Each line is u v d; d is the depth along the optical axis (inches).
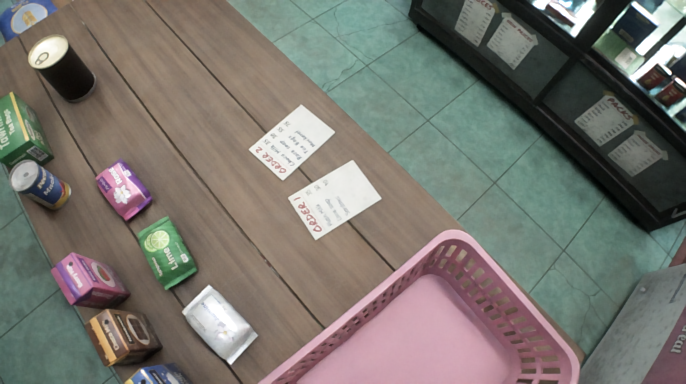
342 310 21.03
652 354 36.94
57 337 46.08
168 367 18.03
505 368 20.11
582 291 53.12
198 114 25.26
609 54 46.11
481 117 63.65
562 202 58.52
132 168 23.47
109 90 25.64
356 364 19.83
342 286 21.54
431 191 57.79
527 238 55.82
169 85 26.05
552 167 60.87
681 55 44.61
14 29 32.83
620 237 56.82
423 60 67.63
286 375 16.75
